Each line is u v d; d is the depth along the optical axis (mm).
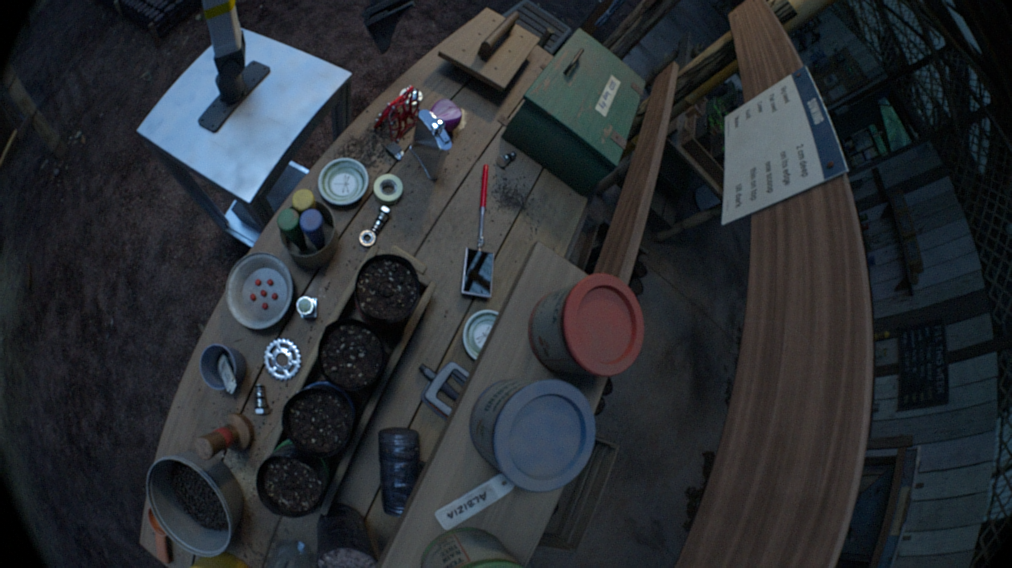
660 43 2916
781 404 169
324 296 525
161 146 408
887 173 1918
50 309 446
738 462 174
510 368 344
